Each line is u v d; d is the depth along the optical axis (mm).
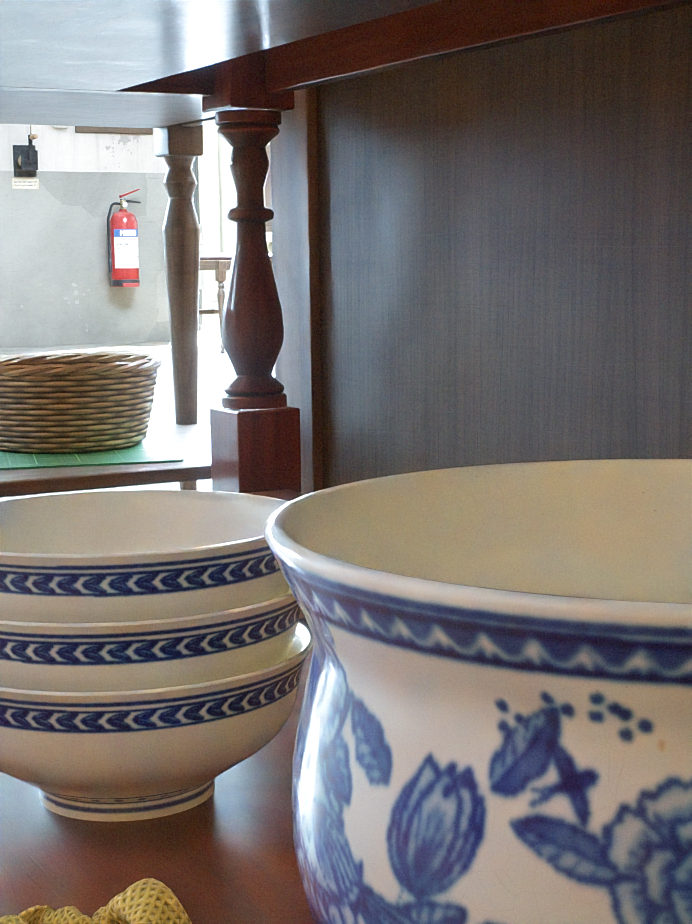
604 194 1230
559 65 1267
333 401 1641
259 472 1610
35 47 1180
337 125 1589
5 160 8000
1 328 8083
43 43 1159
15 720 629
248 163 1587
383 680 340
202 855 628
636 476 489
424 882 327
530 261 1321
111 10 1011
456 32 1263
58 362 2109
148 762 630
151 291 8460
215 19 1055
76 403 1898
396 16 1341
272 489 1620
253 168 1589
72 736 623
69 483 1746
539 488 485
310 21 1070
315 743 369
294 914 571
